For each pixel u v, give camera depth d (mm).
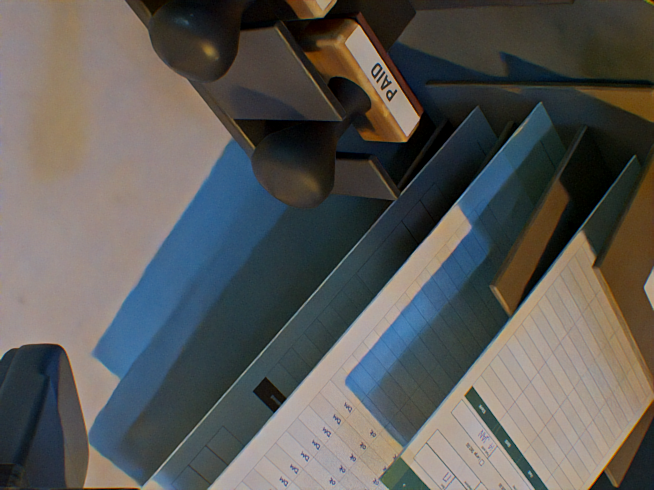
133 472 489
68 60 438
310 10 353
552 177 456
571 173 462
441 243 459
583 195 471
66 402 202
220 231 511
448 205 513
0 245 425
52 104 435
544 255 453
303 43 375
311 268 558
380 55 380
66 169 445
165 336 494
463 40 479
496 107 500
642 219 426
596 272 406
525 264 443
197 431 456
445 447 436
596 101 451
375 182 376
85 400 465
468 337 486
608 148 474
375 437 466
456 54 492
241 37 344
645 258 432
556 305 456
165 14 319
